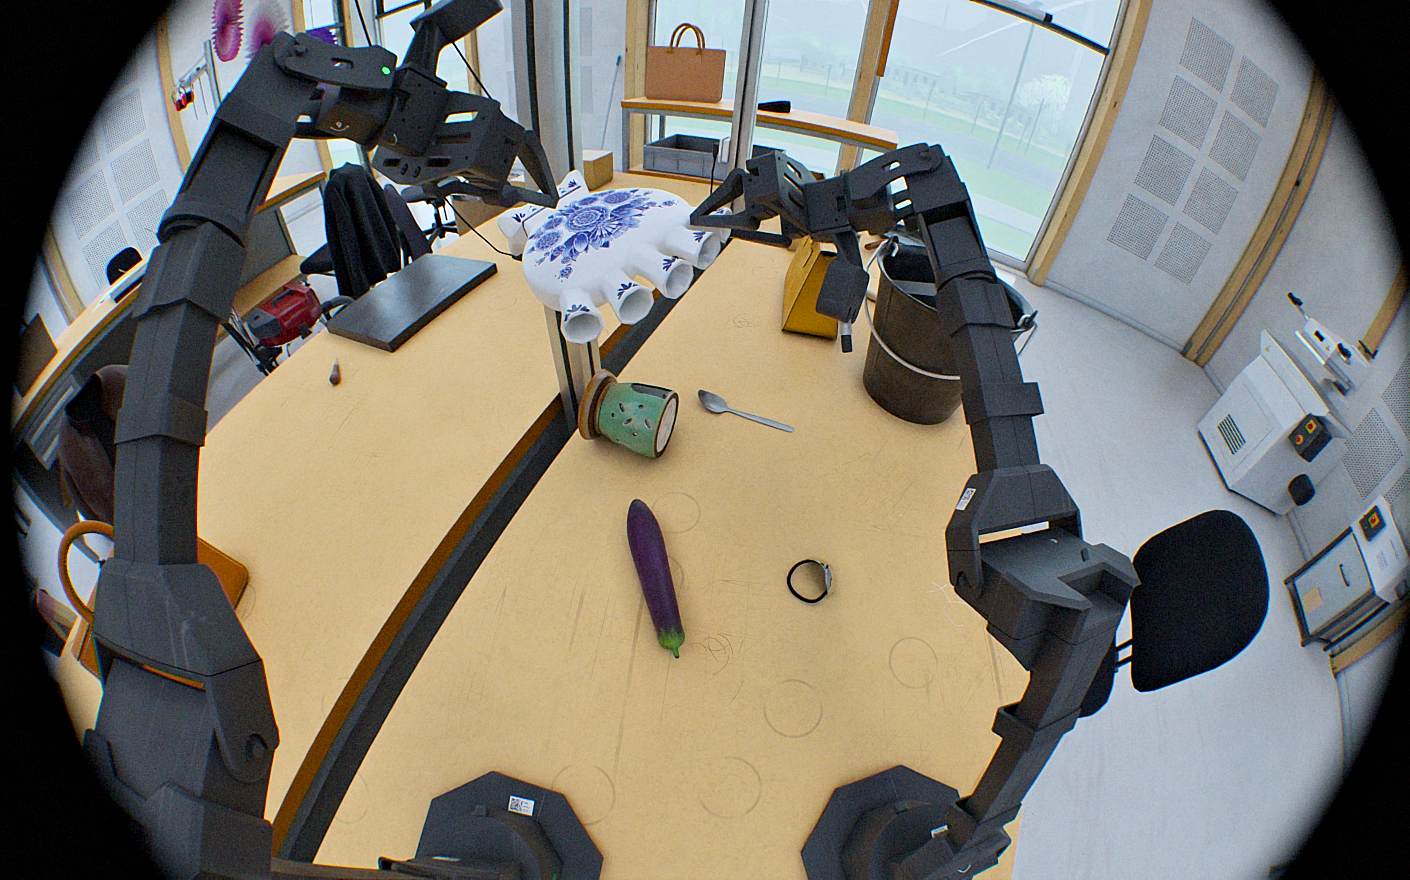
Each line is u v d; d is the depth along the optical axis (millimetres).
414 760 382
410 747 391
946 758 442
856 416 837
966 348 265
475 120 190
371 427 709
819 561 592
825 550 638
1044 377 2401
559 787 397
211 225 93
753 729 465
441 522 603
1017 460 248
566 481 678
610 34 3047
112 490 573
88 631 179
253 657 95
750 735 460
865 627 561
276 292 1926
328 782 400
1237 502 1850
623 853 357
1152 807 820
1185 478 1939
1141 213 2634
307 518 565
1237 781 770
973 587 227
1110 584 193
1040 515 237
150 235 1907
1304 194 1469
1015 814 232
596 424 677
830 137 1517
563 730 442
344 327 867
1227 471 1909
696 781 420
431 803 346
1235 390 1921
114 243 1508
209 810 51
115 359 1133
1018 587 195
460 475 663
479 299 1015
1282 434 1458
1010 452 248
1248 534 518
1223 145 1811
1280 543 1629
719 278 1153
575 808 384
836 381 902
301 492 595
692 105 1577
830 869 348
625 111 1653
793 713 481
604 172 1640
